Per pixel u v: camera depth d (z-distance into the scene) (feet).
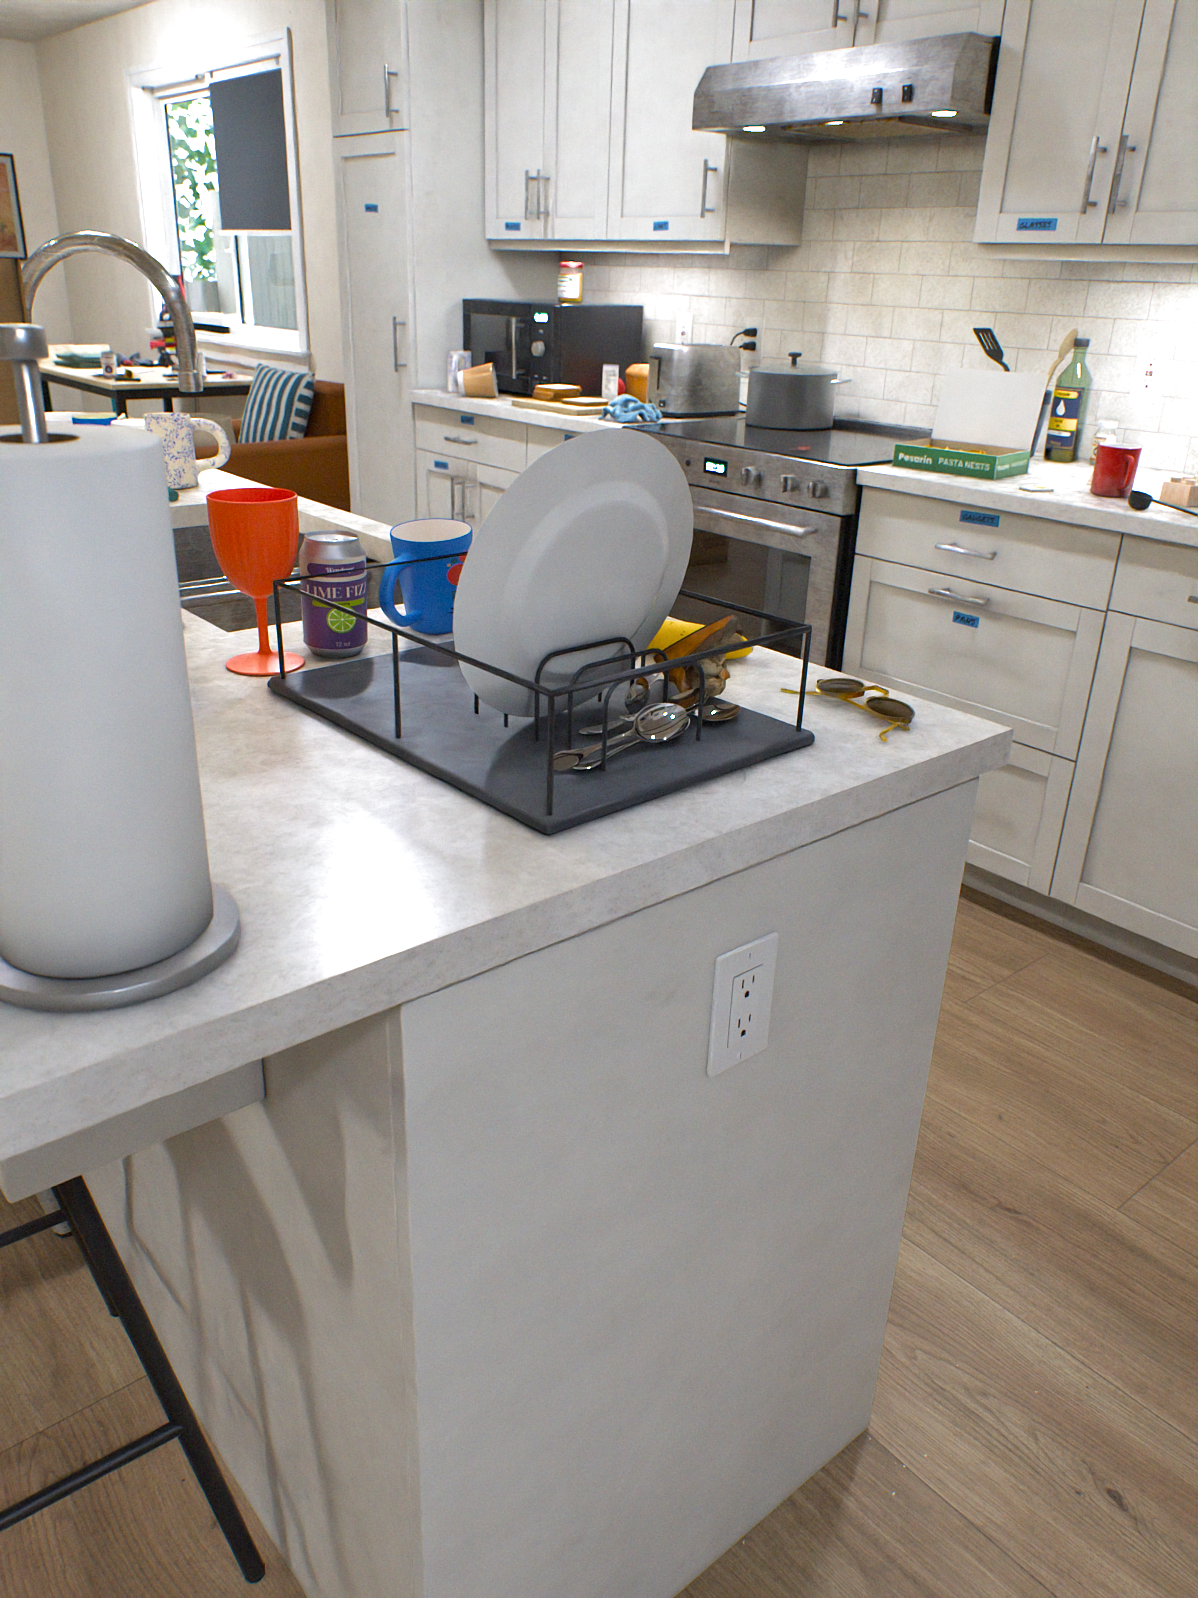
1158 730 7.492
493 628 3.139
